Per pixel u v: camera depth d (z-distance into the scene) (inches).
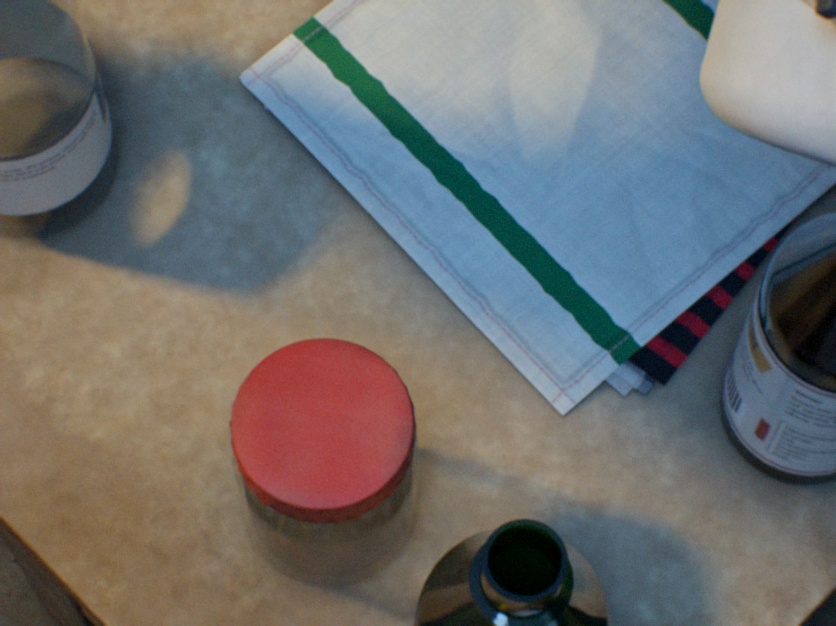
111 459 33.44
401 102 35.52
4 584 57.75
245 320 34.29
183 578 32.77
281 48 35.93
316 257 34.69
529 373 33.95
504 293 34.34
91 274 34.56
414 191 34.93
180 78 35.84
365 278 34.57
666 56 35.86
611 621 32.57
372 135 35.29
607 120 35.42
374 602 32.65
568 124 35.39
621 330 34.09
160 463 33.42
